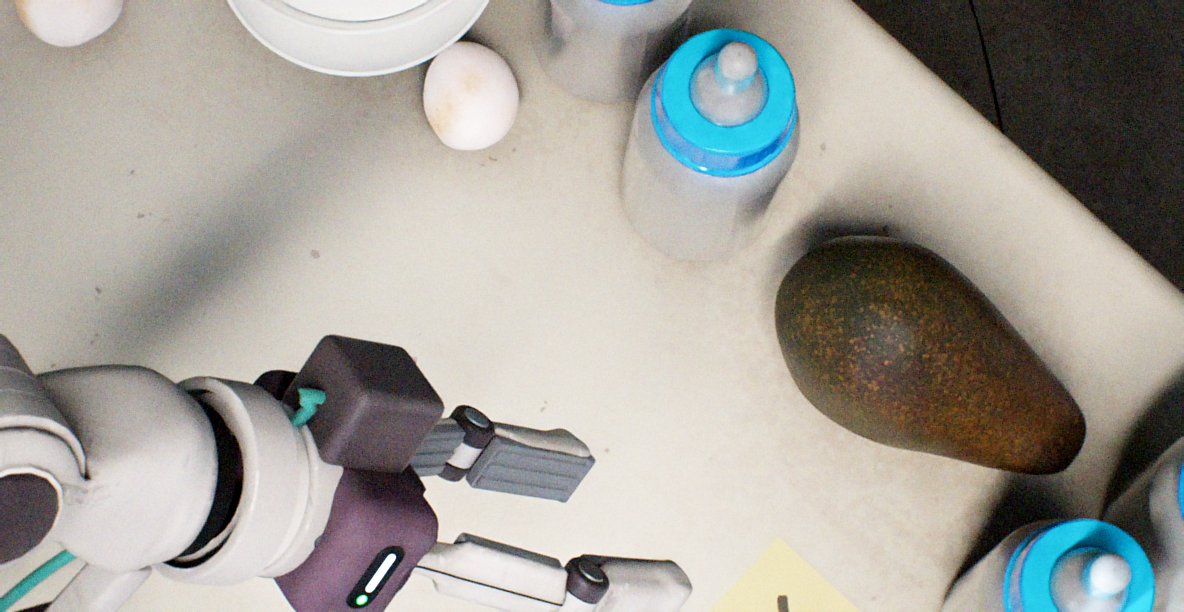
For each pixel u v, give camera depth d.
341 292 0.906
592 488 0.893
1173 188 1.817
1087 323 0.916
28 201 0.908
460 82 0.891
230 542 0.579
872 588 0.889
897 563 0.892
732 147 0.815
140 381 0.573
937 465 0.901
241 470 0.619
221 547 0.587
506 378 0.901
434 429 0.664
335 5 0.865
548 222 0.916
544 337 0.905
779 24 0.938
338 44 0.911
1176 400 0.911
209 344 0.899
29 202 0.908
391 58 0.907
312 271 0.907
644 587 0.661
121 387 0.570
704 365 0.906
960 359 0.845
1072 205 0.928
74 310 0.900
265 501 0.579
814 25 0.938
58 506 0.539
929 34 1.836
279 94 0.922
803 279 0.854
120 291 0.902
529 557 0.638
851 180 0.925
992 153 0.930
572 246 0.914
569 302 0.909
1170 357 0.914
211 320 0.901
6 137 0.914
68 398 0.565
